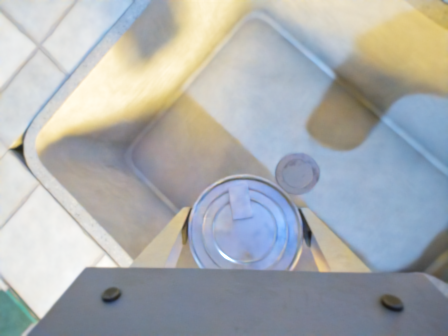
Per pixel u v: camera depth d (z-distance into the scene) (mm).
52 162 311
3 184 301
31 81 300
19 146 311
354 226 416
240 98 442
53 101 294
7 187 301
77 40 295
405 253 406
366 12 292
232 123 443
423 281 101
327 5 326
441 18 249
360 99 419
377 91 383
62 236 291
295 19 393
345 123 421
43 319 90
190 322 87
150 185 456
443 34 253
